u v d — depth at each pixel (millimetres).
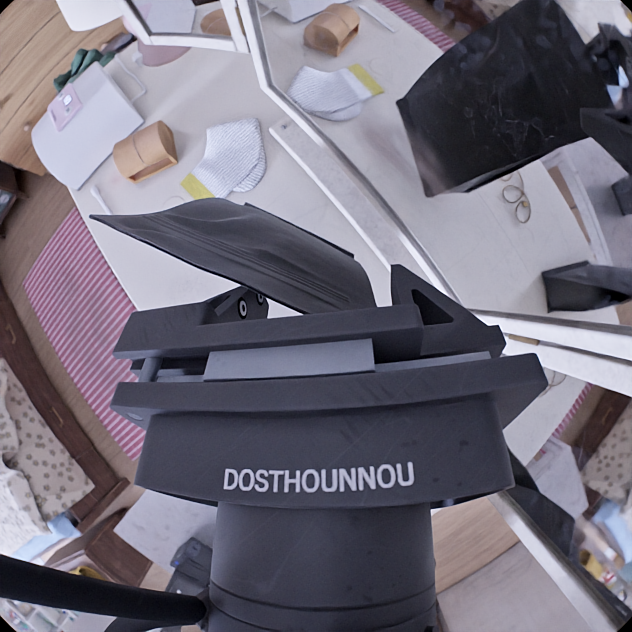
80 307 1134
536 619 685
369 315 65
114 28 648
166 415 61
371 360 60
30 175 1080
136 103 367
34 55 468
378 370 65
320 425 54
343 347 64
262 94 371
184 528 555
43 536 710
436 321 101
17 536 653
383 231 371
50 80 631
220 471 51
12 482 627
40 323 1135
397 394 52
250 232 170
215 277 390
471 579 1226
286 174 381
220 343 68
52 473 819
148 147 324
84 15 165
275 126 360
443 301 96
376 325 63
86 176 365
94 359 1152
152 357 74
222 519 53
